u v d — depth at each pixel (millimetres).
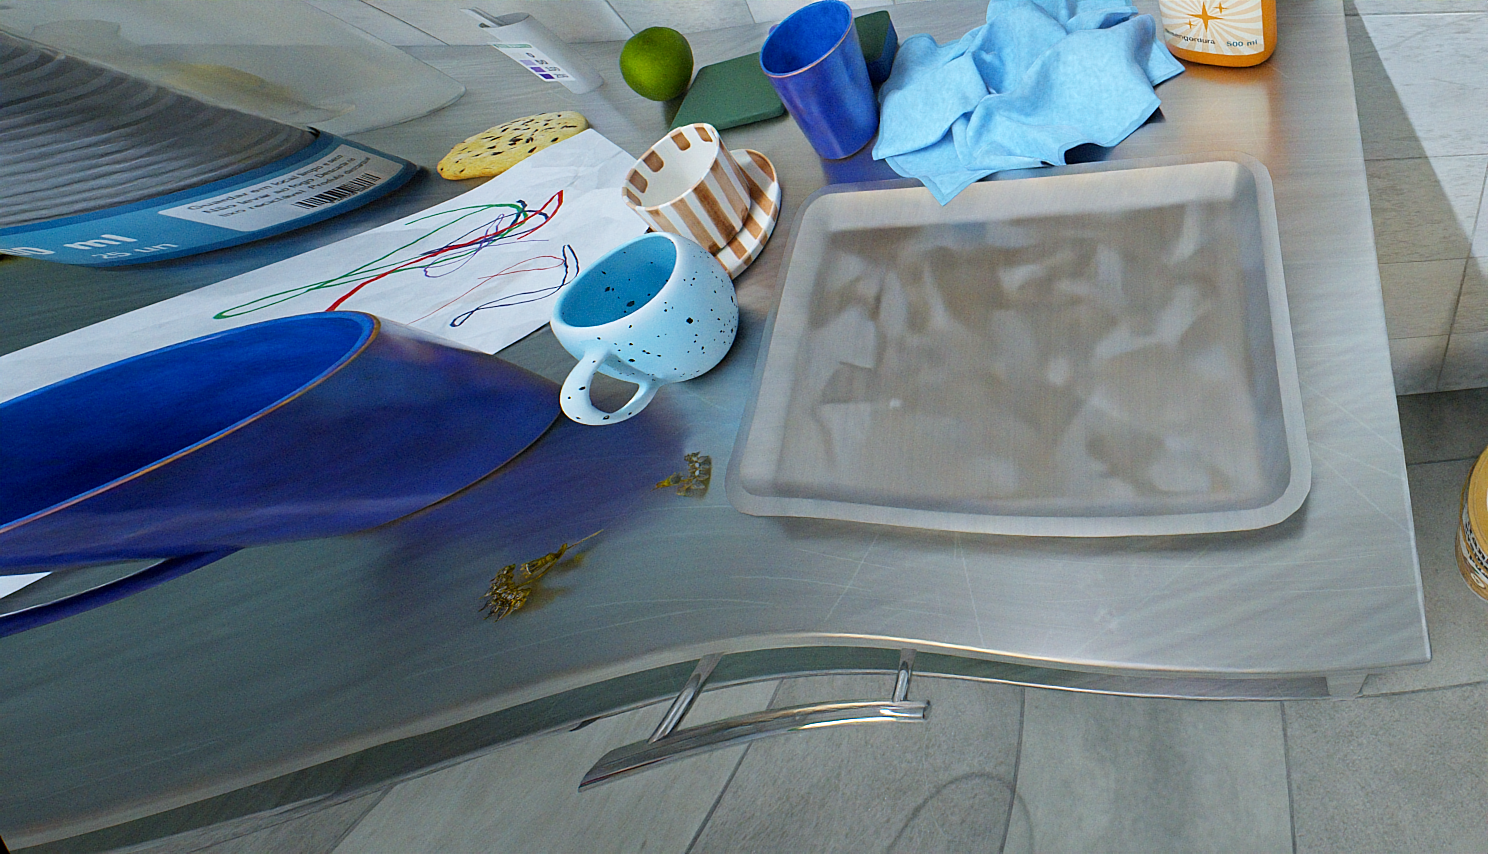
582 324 332
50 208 392
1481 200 960
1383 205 945
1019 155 520
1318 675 319
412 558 299
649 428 340
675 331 330
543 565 289
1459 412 1294
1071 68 551
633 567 292
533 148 486
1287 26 647
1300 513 366
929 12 652
